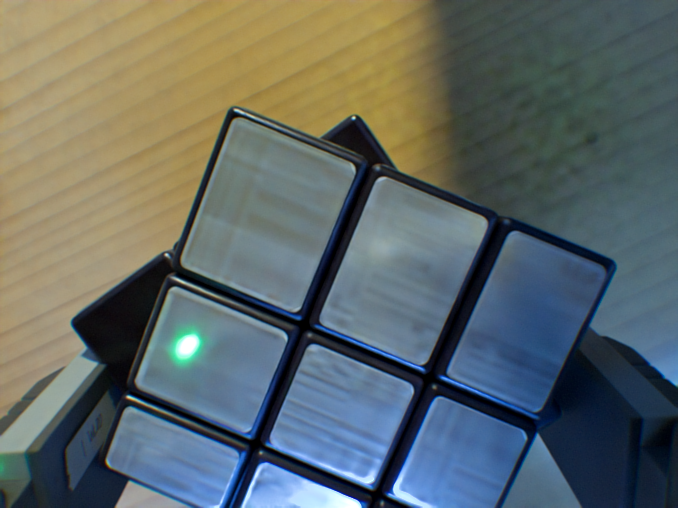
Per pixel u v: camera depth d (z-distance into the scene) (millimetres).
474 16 128
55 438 75
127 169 137
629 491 72
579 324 77
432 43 129
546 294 77
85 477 82
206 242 79
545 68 128
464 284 78
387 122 132
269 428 82
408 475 81
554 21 127
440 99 130
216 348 81
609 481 76
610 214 131
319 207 78
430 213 77
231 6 131
